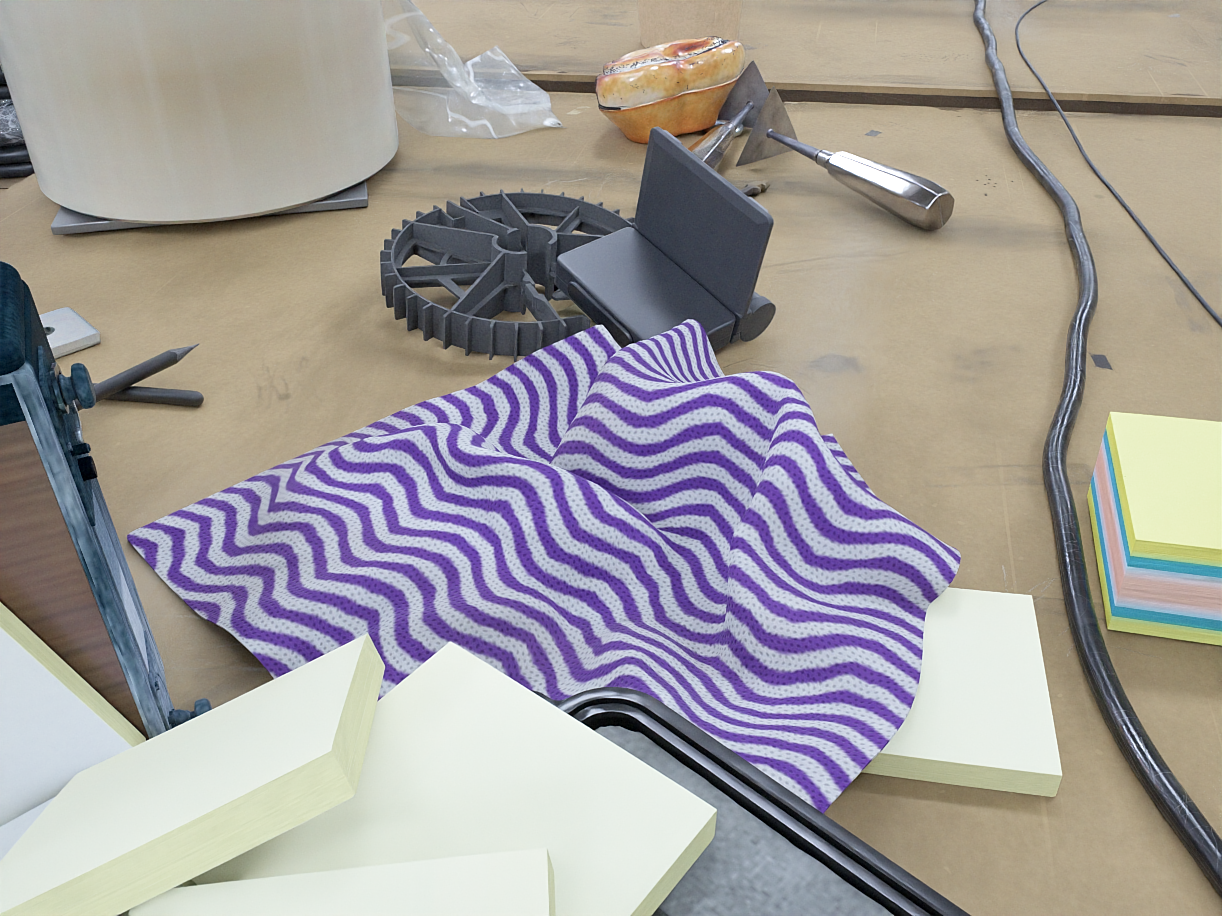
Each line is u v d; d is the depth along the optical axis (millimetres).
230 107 625
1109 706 339
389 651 361
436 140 792
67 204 669
